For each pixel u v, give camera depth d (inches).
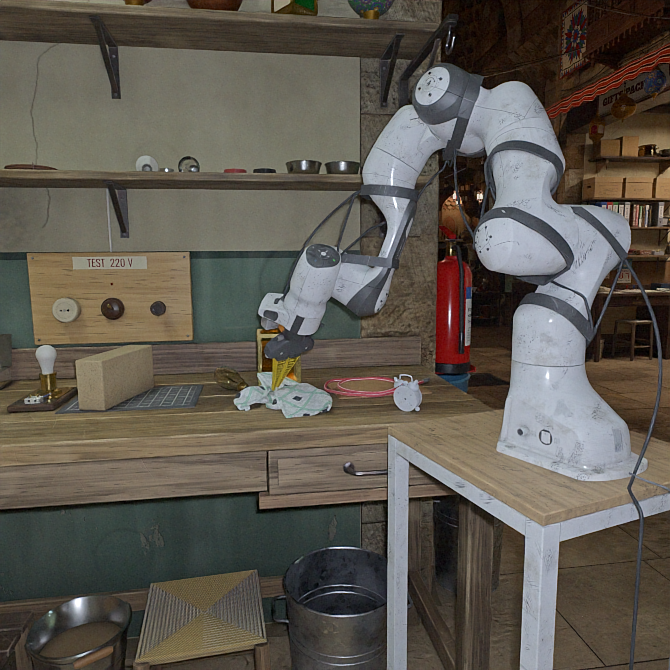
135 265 59.05
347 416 44.05
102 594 62.27
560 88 252.79
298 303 41.27
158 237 59.94
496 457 31.95
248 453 41.49
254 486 41.92
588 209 31.64
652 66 168.43
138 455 39.29
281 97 59.89
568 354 31.44
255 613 49.40
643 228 250.81
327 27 52.58
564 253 30.05
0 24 51.25
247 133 59.86
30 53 55.62
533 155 32.27
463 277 68.23
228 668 61.02
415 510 65.60
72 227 58.47
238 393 47.44
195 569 65.77
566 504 25.71
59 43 55.89
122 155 58.25
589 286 31.32
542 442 31.37
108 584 64.40
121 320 59.64
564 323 31.15
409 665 61.22
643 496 27.46
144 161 55.26
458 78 34.87
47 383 49.72
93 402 45.90
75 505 62.54
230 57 58.54
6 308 58.56
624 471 28.79
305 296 40.50
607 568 80.07
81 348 59.55
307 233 62.34
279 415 44.52
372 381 56.15
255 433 40.38
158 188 58.65
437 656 62.57
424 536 69.93
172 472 40.80
